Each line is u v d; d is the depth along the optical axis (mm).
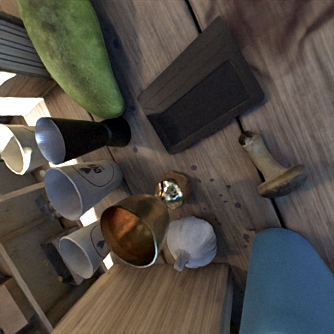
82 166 181
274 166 124
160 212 117
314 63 111
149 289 208
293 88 120
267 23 116
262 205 155
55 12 132
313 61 111
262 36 119
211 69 134
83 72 150
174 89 154
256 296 101
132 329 167
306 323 74
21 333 1095
